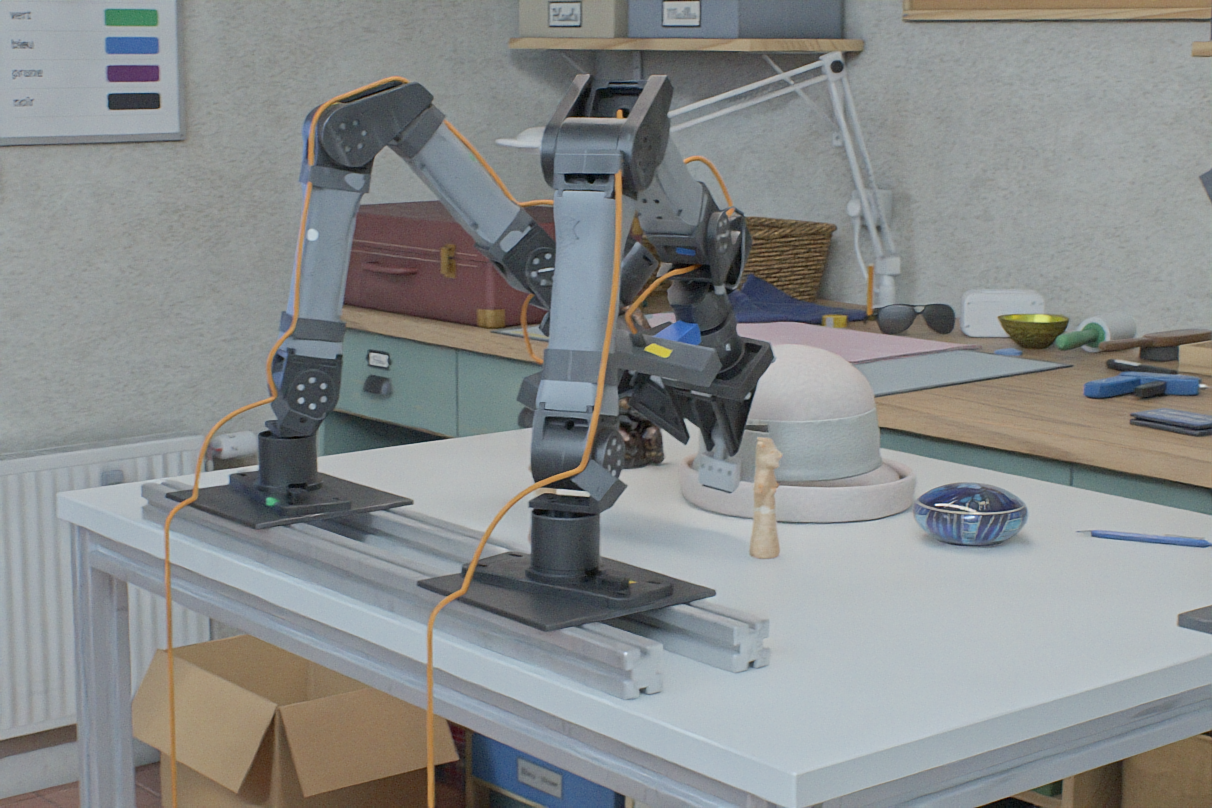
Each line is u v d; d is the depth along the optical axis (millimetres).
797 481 2350
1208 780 2716
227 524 2182
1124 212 3622
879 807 1632
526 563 1913
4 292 3803
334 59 4185
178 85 3959
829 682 1755
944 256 3932
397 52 4279
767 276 3944
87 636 2466
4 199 3780
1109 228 3649
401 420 3857
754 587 2057
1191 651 1849
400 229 3822
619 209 1835
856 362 3274
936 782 1654
